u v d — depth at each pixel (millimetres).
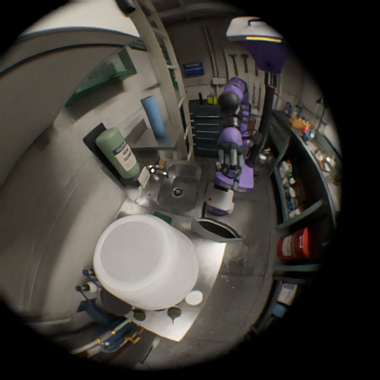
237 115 187
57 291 153
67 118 227
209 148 1500
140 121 545
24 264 94
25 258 106
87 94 248
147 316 189
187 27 376
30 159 156
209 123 1175
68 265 239
